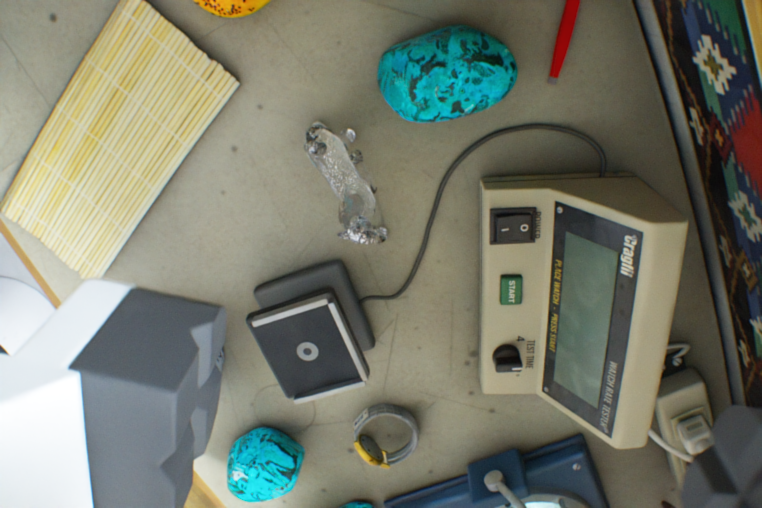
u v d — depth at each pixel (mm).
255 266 527
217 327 58
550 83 441
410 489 647
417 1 420
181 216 508
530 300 485
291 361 493
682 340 545
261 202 499
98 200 495
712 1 305
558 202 435
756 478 59
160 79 443
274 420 609
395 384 581
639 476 630
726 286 487
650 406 432
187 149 470
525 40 429
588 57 432
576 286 442
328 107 460
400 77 394
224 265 528
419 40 394
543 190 441
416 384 580
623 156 466
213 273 532
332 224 506
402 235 508
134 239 520
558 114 454
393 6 422
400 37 433
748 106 319
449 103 393
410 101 396
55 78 454
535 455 605
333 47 438
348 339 472
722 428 65
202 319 55
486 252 471
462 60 374
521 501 533
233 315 552
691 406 542
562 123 457
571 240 433
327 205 498
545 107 452
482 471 601
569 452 586
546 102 450
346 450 624
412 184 487
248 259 524
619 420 442
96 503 52
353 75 448
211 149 479
